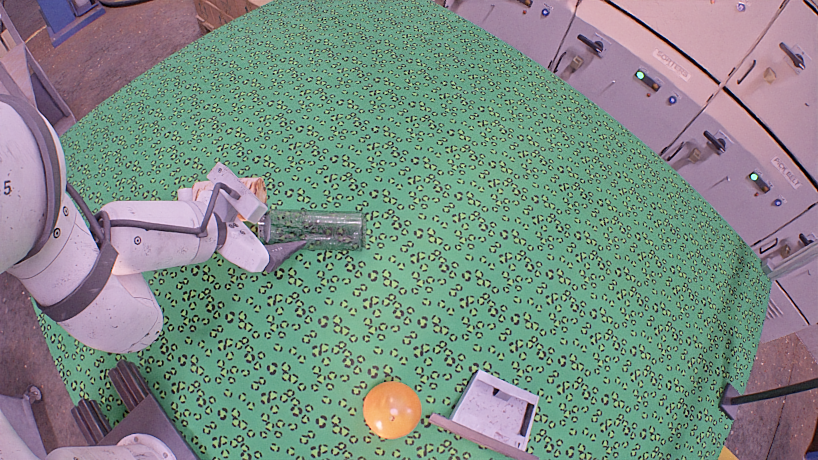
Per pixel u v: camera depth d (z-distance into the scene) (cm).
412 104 79.5
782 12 60.6
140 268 31.7
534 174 74.0
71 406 107.3
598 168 76.9
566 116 83.2
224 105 75.8
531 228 68.3
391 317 58.8
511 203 70.3
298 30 89.7
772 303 120.2
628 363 57.8
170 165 67.8
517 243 66.6
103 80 188.8
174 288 57.0
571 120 82.8
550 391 55.1
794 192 89.7
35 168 12.5
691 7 84.6
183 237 35.6
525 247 66.4
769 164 93.8
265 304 57.7
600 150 79.5
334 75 82.0
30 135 11.9
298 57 84.4
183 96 76.6
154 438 41.4
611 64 122.5
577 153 78.1
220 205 42.9
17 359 109.4
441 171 72.1
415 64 86.0
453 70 86.2
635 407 54.2
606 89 131.6
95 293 24.2
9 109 10.5
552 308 61.6
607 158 78.6
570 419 53.1
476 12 149.6
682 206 75.2
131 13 226.2
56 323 50.6
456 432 48.9
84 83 187.5
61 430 101.5
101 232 25.8
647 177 77.7
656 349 59.2
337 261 62.2
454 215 68.0
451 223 67.2
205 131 72.2
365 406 47.3
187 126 72.6
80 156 67.1
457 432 48.9
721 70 90.2
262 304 57.7
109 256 26.0
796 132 78.6
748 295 66.1
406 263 63.1
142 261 31.2
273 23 90.9
